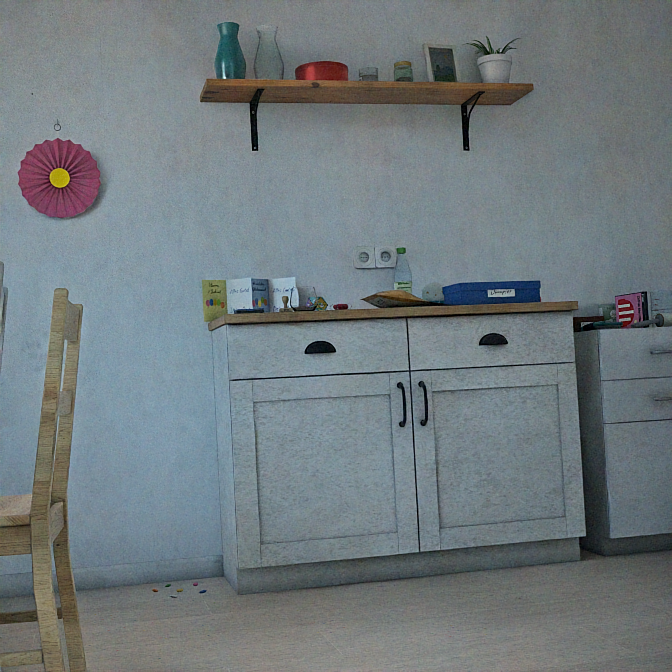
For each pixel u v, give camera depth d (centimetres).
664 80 424.9
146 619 310.7
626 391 370.7
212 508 374.7
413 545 347.1
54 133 367.7
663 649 249.0
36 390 362.4
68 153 366.3
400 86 375.2
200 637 285.1
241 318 334.6
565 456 361.2
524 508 357.7
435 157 400.4
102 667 259.6
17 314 362.1
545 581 334.9
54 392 200.4
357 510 344.0
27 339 362.5
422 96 388.3
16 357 361.4
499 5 409.4
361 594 330.0
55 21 369.5
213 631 291.2
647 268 419.3
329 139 390.9
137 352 371.0
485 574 351.6
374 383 346.5
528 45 411.5
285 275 384.7
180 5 380.2
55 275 365.6
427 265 397.7
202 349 376.4
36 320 363.5
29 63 366.8
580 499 361.8
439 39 403.0
